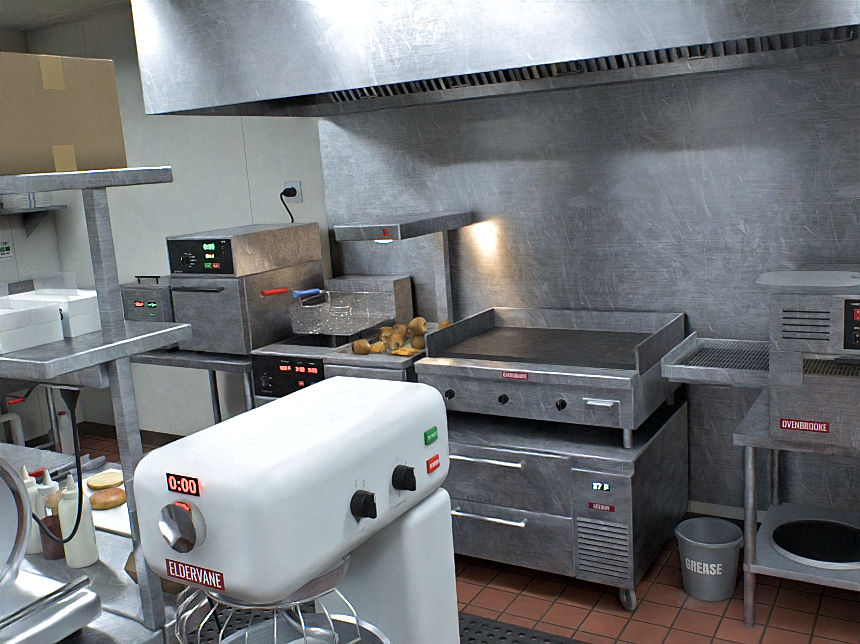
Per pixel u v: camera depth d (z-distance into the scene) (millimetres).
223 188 4882
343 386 1481
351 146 4362
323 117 4415
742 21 2268
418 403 1408
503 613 3275
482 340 3779
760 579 3394
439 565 1496
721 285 3549
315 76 3009
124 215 5355
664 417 3486
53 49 5387
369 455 1269
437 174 4137
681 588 3368
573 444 3241
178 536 1127
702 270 3577
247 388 4068
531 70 3784
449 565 1527
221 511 1104
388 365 3520
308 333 4055
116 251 5461
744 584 3047
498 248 4047
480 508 3399
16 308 1518
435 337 3596
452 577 1539
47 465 2599
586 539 3183
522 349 3550
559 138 3784
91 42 5199
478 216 4067
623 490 3066
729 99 3390
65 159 1490
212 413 5301
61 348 1475
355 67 2916
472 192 4058
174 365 4222
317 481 1165
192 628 1671
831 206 3278
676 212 3585
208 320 4098
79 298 1592
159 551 1186
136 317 4387
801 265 3280
